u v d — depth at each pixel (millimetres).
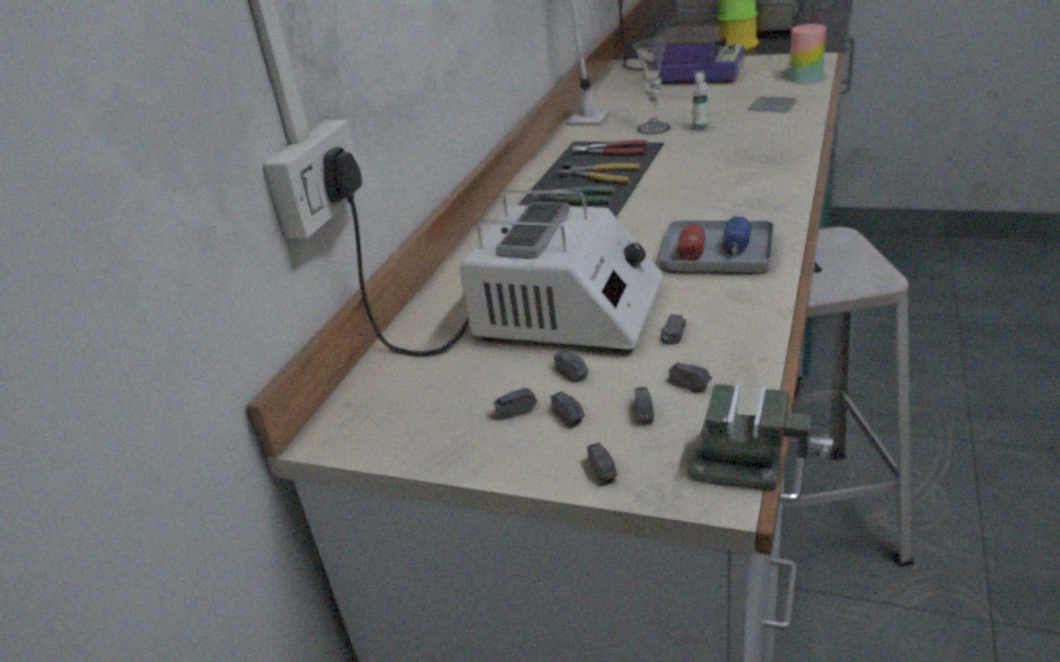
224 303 875
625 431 912
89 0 692
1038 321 2485
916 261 2849
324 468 930
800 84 1777
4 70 628
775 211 1302
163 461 814
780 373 963
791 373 960
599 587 902
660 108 1761
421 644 1078
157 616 824
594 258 1034
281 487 995
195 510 861
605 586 898
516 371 1031
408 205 1223
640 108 1777
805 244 1211
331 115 1024
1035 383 2257
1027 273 2704
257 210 911
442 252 1294
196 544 867
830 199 2867
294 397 969
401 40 1164
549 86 1735
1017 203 2830
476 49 1393
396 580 1019
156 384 797
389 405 1005
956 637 1660
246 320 910
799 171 1414
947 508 1935
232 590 927
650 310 1109
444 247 1299
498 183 1477
